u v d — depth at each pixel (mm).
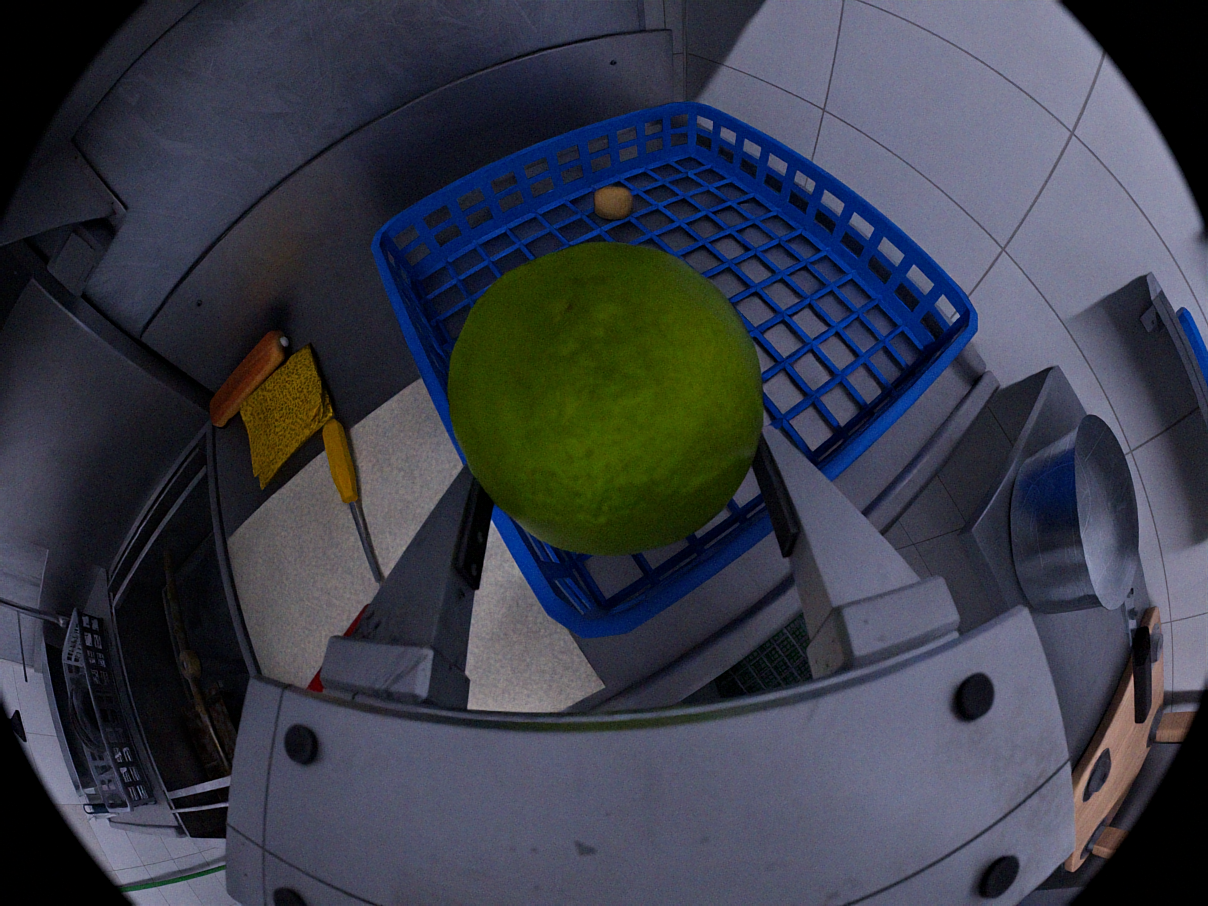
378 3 200
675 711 53
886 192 380
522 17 314
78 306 164
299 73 226
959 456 508
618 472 66
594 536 76
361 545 370
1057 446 176
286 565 371
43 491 187
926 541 681
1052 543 160
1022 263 247
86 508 308
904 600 57
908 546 751
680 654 316
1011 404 363
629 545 79
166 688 433
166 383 372
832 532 74
